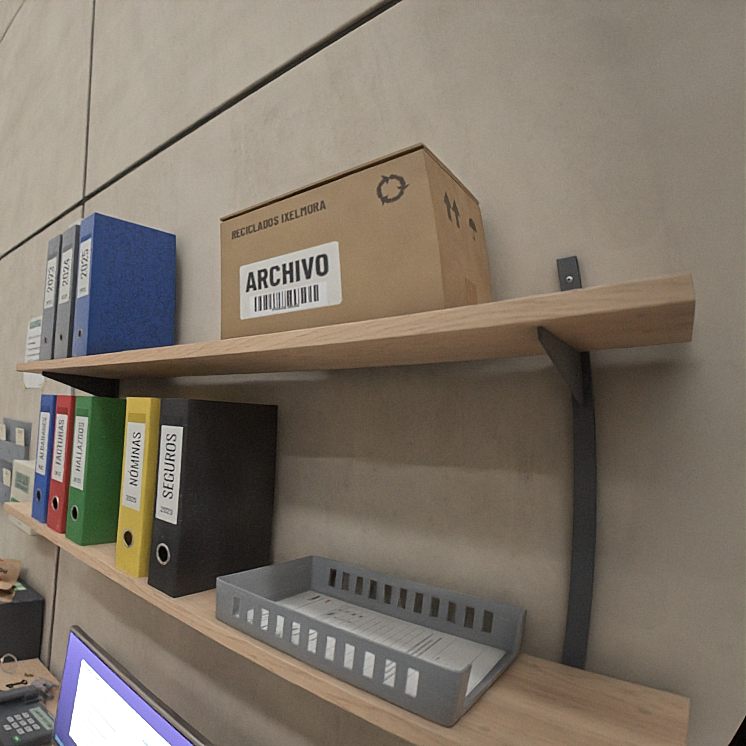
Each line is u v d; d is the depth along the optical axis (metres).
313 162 0.850
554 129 0.465
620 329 0.302
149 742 0.640
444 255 0.425
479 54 0.559
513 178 0.516
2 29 3.512
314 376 0.793
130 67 1.568
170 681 0.948
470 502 0.517
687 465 0.306
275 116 0.951
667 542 0.307
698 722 0.232
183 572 0.677
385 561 0.607
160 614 1.030
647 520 0.330
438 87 0.622
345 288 0.515
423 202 0.438
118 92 1.624
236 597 0.610
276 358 0.655
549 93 0.469
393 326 0.433
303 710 0.653
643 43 0.359
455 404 0.562
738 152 0.280
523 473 0.464
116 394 1.352
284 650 0.479
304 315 0.562
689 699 0.239
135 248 1.126
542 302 0.306
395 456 0.631
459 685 0.307
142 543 0.764
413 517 0.585
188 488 0.700
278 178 0.929
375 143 0.727
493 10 0.534
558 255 0.459
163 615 1.020
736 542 0.251
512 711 0.304
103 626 1.218
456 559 0.515
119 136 1.575
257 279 0.640
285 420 0.835
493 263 0.537
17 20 3.129
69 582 1.422
